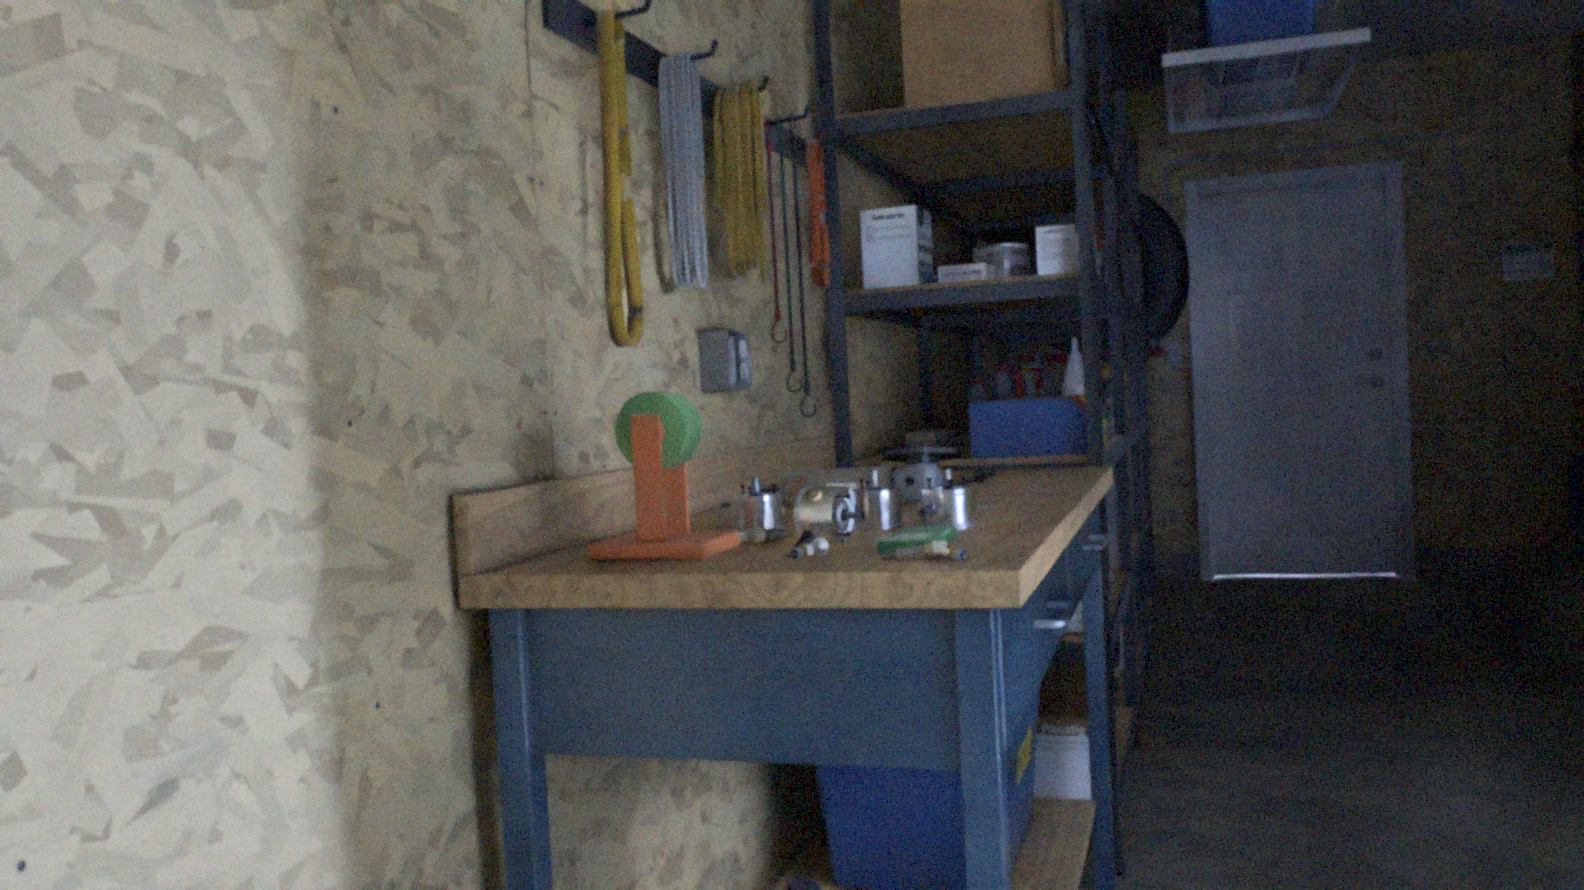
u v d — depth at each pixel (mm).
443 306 1429
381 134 1330
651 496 1457
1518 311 6115
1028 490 2140
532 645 1415
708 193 2239
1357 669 4492
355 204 1284
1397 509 6351
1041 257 2783
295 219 1196
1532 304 6095
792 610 1319
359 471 1273
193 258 1072
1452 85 6147
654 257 2001
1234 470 6646
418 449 1372
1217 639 5129
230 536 1100
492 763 1489
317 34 1238
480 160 1516
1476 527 6222
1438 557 6281
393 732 1310
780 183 2642
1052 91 2724
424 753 1361
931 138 3125
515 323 1580
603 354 1814
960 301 2785
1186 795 3239
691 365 2132
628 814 1833
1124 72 6211
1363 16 5446
